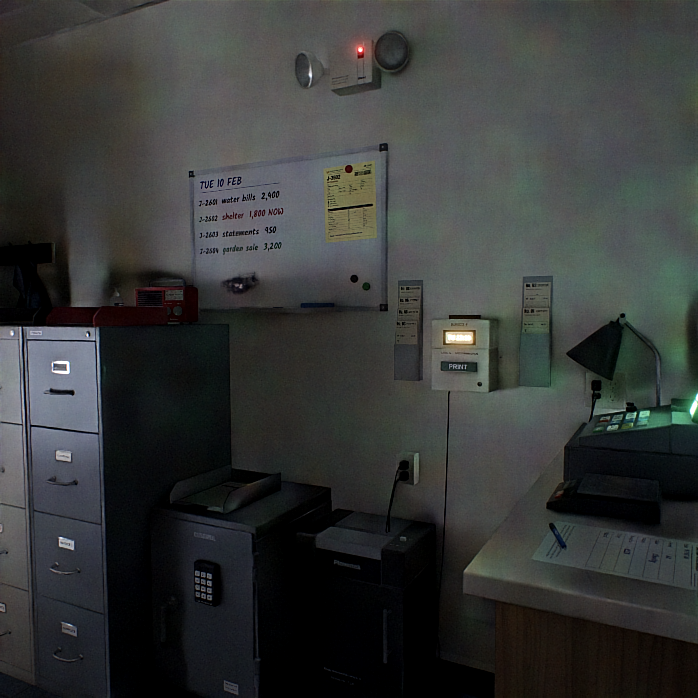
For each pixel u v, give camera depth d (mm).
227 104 2538
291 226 2420
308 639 2094
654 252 1854
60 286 3071
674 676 858
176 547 2122
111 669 2094
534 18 1970
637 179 1863
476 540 2165
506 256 2056
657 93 1825
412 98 2172
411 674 1994
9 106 3160
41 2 2662
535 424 2047
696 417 1329
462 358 2023
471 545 2175
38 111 3063
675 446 1346
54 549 2178
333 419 2400
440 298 2170
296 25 2367
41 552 2211
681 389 1844
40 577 2222
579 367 1972
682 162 1807
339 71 2209
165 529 2140
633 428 1400
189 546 2094
